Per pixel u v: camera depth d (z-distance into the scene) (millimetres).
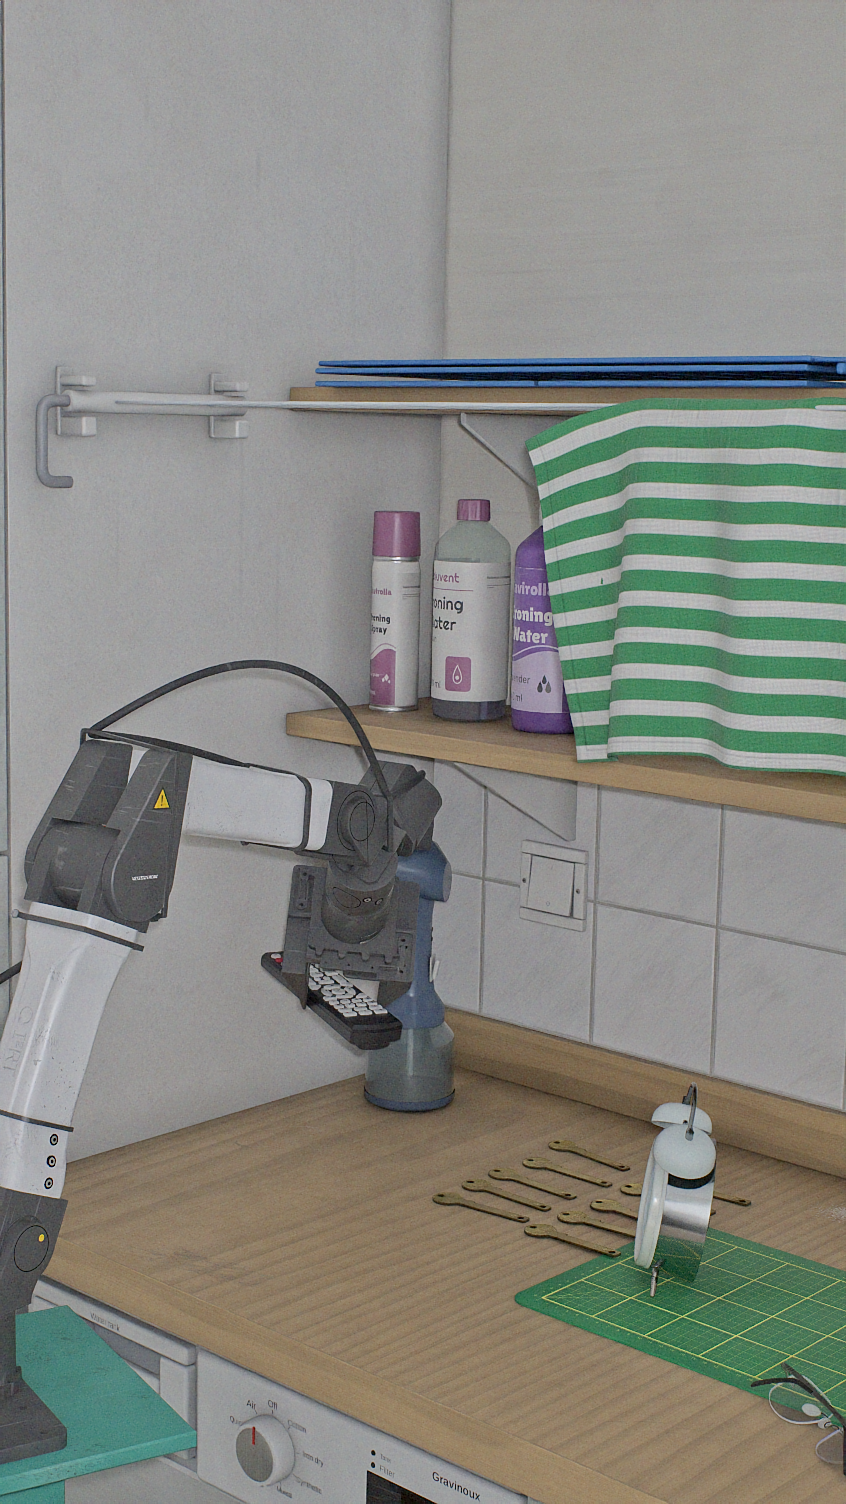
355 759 2171
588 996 2148
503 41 2105
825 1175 1954
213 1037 2067
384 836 1695
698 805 2031
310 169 2026
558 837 2154
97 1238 1766
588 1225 1815
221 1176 1920
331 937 1796
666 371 1704
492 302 2148
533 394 1831
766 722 1393
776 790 1700
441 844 2266
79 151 1823
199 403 1768
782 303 1916
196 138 1917
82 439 1862
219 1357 1727
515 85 2101
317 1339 1579
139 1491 1821
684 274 1985
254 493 2022
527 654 1964
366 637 2161
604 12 2018
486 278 2151
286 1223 1809
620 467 1470
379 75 2080
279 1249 1751
